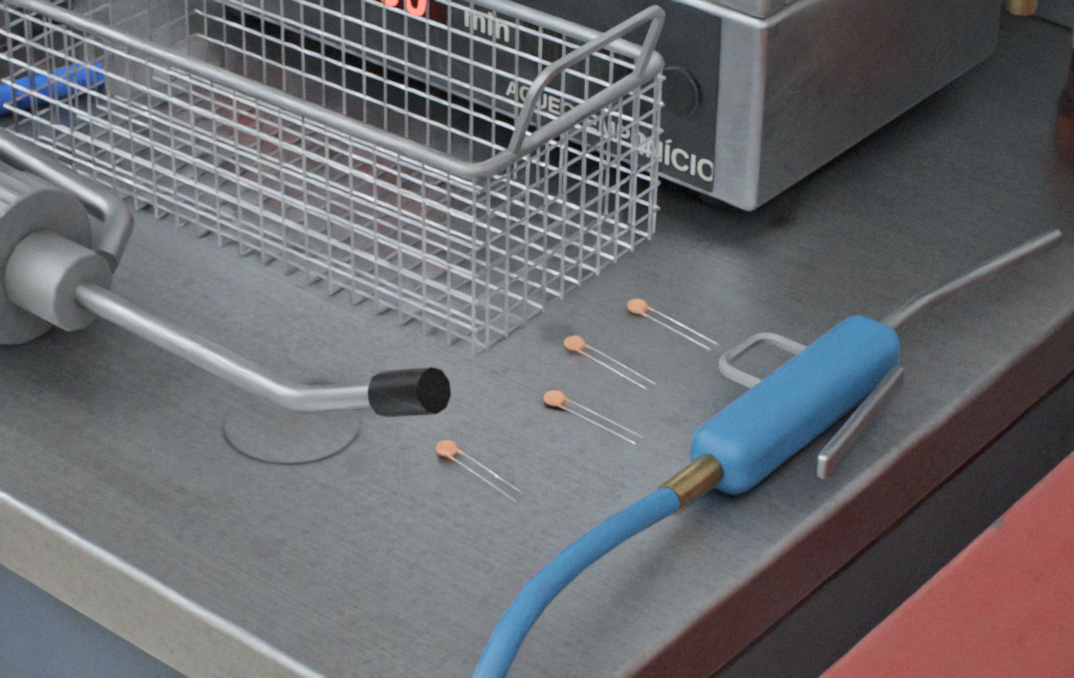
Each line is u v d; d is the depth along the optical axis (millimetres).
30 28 1129
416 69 1178
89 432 968
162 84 1203
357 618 879
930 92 1175
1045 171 1148
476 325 1032
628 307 1043
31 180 1003
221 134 1165
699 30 1061
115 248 1011
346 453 960
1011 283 1067
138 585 898
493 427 975
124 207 1037
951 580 786
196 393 991
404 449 962
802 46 1069
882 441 971
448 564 905
